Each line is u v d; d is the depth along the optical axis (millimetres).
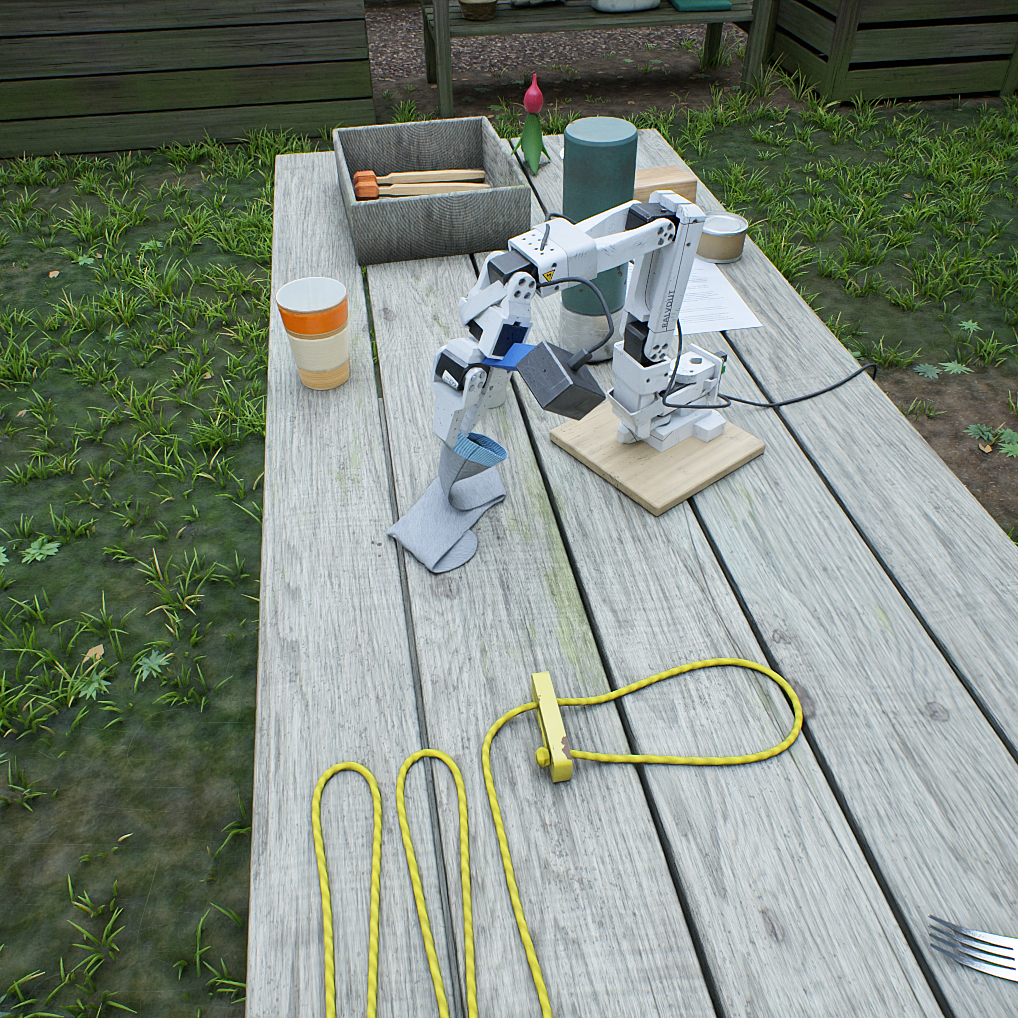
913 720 693
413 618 774
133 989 1244
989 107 3954
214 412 2267
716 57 4370
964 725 689
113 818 1436
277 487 904
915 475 912
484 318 733
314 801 637
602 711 700
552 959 561
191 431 2207
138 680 1639
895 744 677
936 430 2194
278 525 862
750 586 799
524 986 550
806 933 573
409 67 4446
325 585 802
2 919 1317
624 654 742
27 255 2928
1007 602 782
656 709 701
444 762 667
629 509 876
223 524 1955
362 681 723
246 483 2058
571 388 685
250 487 2048
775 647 747
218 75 3496
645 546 838
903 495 889
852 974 554
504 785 652
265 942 570
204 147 3645
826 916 581
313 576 811
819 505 879
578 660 738
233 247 2907
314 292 1019
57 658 1676
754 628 773
